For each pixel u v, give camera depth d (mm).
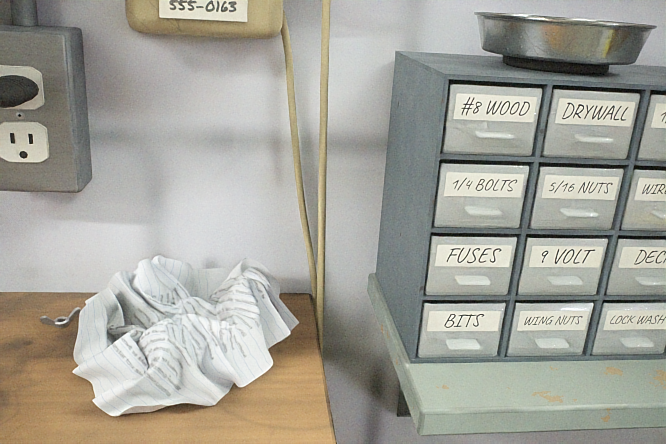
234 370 413
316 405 408
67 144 452
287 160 519
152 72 482
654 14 511
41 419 377
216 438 372
